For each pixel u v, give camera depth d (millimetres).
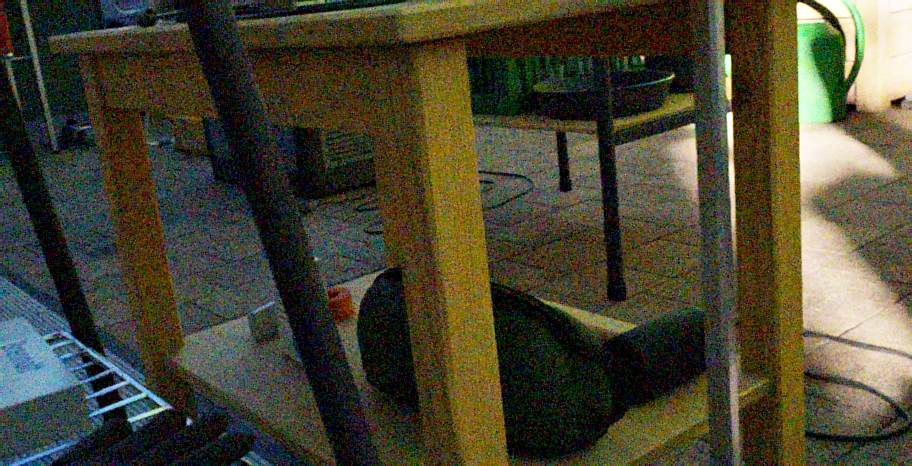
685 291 1469
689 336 782
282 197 443
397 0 597
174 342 1021
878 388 1089
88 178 3150
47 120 3782
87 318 879
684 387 795
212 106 742
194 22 420
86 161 3532
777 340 780
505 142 2924
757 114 741
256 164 436
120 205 967
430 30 490
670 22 804
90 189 2944
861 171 2073
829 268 1497
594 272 1610
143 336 1010
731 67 749
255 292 1716
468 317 559
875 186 1940
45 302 1792
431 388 576
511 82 1624
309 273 454
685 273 1555
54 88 4281
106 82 924
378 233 2017
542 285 1575
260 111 436
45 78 4249
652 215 1918
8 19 4129
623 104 1479
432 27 491
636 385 760
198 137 3355
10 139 803
